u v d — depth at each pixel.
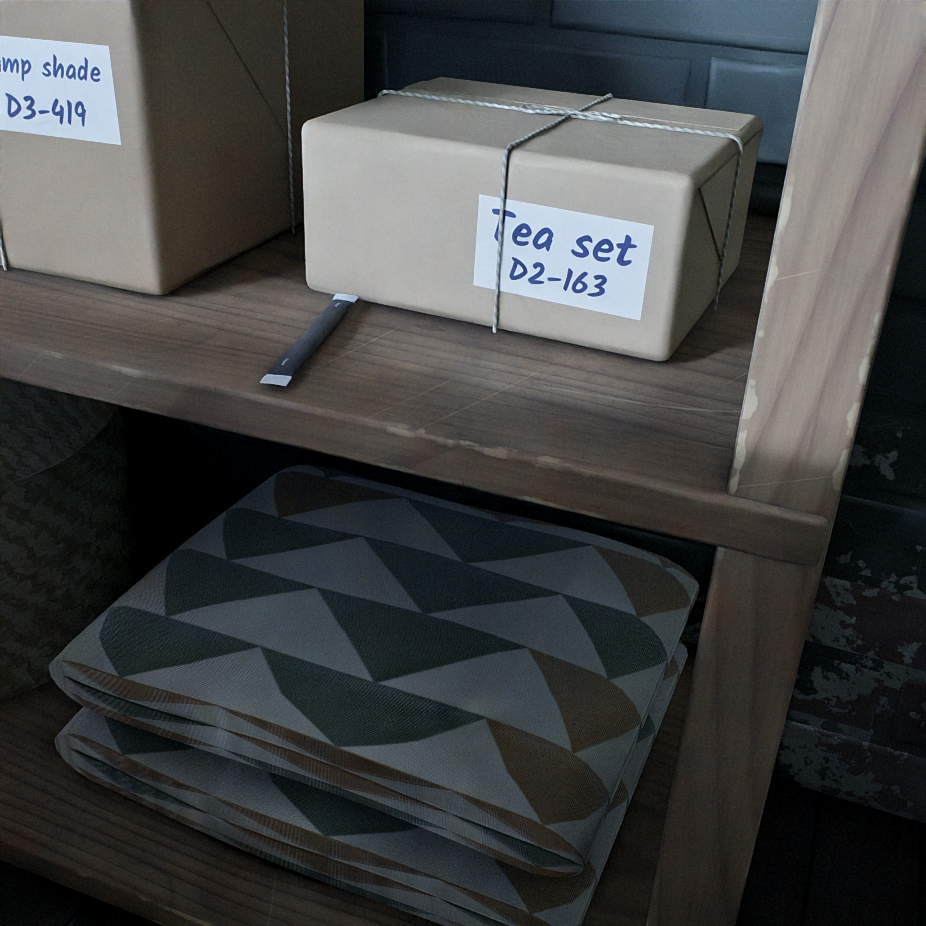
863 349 0.364
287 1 0.603
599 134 0.530
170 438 1.050
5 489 0.757
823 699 0.906
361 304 0.565
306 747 0.636
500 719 0.633
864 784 0.927
